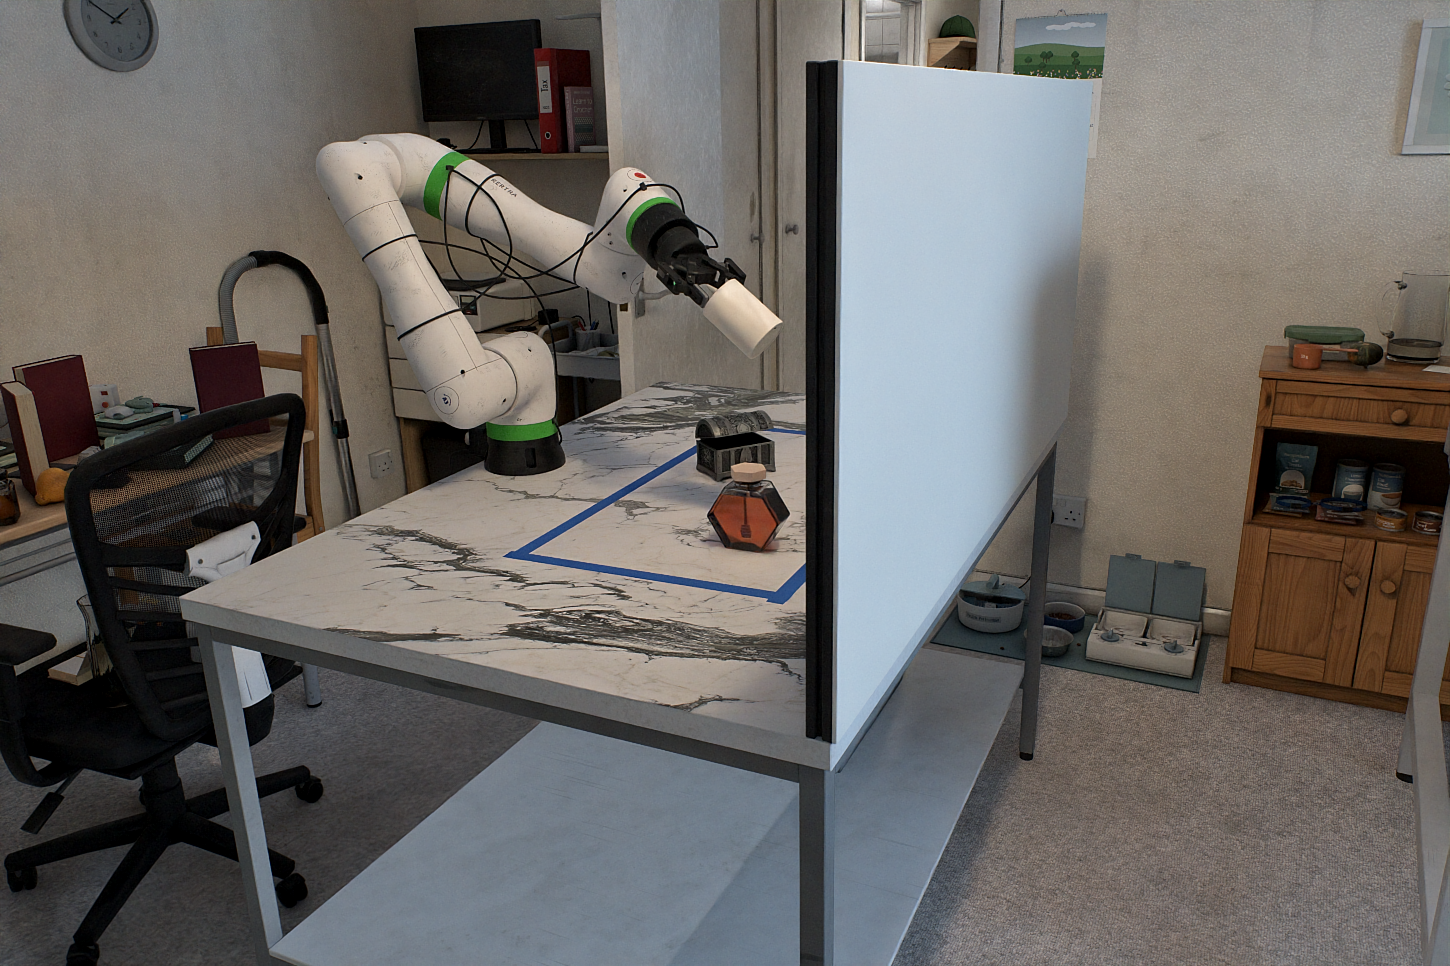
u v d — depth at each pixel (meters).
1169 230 3.007
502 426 2.087
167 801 2.261
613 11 2.661
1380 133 2.732
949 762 2.236
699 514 1.875
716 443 2.107
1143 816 2.430
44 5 2.770
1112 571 3.256
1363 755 2.635
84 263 2.938
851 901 1.851
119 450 1.772
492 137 3.823
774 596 1.548
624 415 2.509
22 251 2.793
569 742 2.343
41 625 2.955
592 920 1.823
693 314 3.369
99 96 2.920
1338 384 2.628
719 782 2.189
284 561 1.720
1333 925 2.097
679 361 3.275
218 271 3.303
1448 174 2.695
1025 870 2.267
